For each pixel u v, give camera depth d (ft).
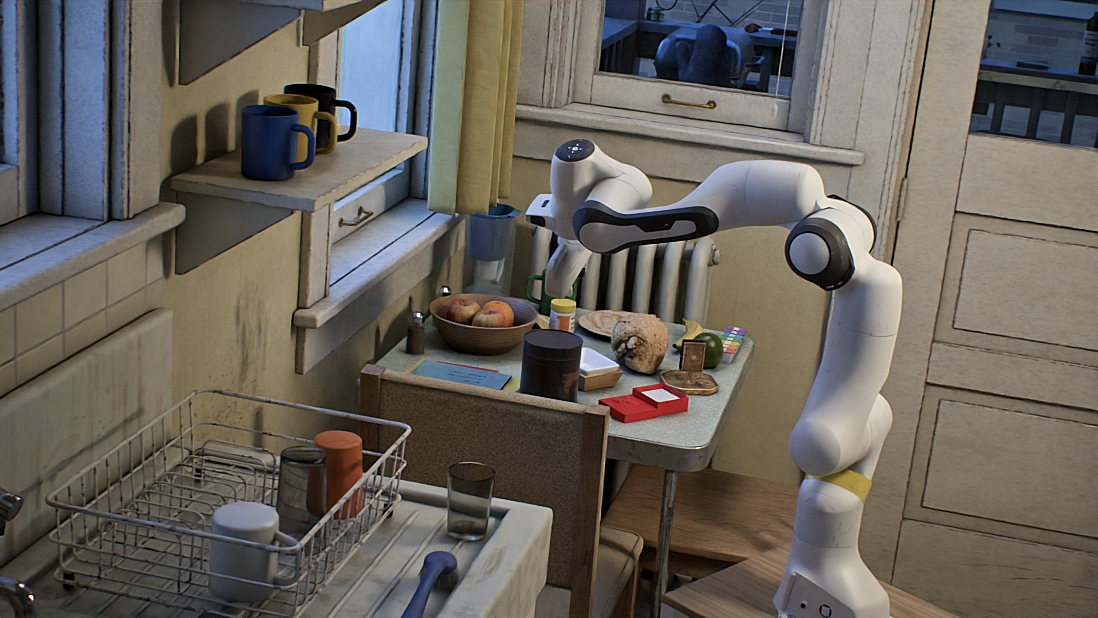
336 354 10.314
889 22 11.856
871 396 8.731
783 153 12.217
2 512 5.904
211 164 7.884
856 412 8.701
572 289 9.876
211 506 6.514
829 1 11.921
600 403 10.239
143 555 6.742
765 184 8.714
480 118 11.290
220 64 7.422
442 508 7.442
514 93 11.762
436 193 11.422
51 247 6.698
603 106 12.970
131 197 7.145
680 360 10.764
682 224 8.870
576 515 8.956
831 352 8.755
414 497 7.485
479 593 6.592
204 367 8.374
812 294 12.632
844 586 8.991
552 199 9.495
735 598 9.346
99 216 7.091
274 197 7.469
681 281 12.621
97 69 6.896
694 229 8.876
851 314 8.625
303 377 9.803
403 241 11.079
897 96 11.988
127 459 7.393
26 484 6.550
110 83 6.955
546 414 8.758
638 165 12.621
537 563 7.273
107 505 7.043
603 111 12.749
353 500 7.043
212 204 7.629
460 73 11.134
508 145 11.881
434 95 11.257
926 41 11.898
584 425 8.705
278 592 6.546
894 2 11.808
